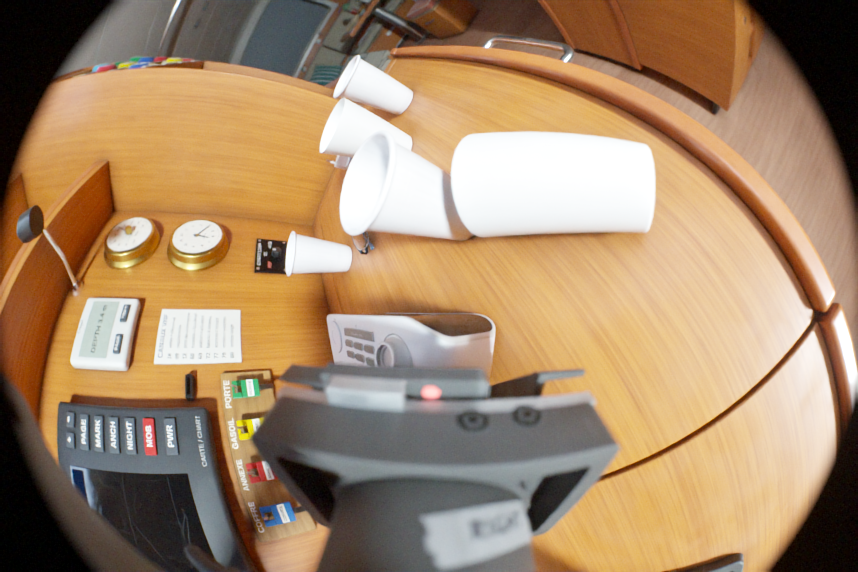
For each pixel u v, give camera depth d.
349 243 0.388
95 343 0.113
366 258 0.338
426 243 0.240
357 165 0.154
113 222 0.207
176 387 0.201
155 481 0.095
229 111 0.272
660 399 0.089
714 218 0.065
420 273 0.247
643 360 0.100
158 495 0.087
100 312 0.135
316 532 0.191
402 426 0.056
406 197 0.128
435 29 1.211
